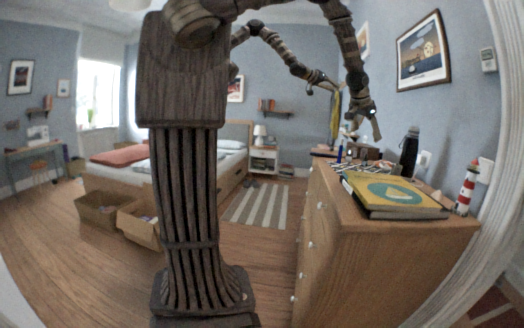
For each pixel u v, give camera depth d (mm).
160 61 403
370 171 782
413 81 758
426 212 347
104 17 2368
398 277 393
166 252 612
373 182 516
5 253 586
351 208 440
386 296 418
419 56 655
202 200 568
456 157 479
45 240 1022
